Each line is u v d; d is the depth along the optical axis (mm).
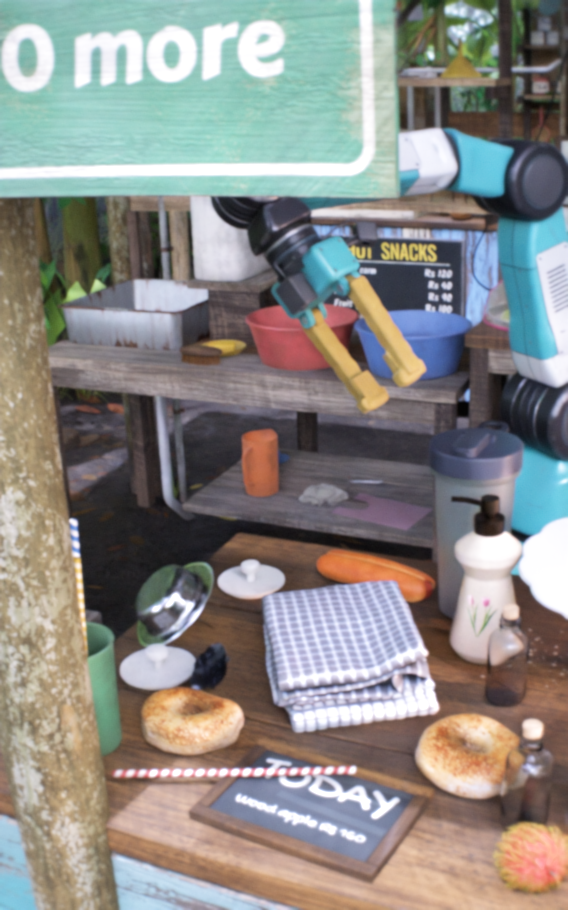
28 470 715
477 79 2671
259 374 2817
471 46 17334
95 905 852
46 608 751
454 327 2845
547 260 1331
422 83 2735
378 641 992
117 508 3774
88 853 832
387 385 2677
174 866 828
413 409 2674
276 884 786
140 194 572
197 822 847
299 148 525
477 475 1066
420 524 2897
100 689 911
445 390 2619
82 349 3155
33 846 829
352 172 518
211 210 3022
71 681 782
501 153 1256
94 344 3193
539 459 1465
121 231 3546
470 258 4294
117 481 4015
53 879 834
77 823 819
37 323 700
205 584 1118
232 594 1213
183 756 935
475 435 1097
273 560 1310
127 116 559
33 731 781
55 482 738
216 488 3205
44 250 6159
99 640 951
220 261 3066
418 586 1179
